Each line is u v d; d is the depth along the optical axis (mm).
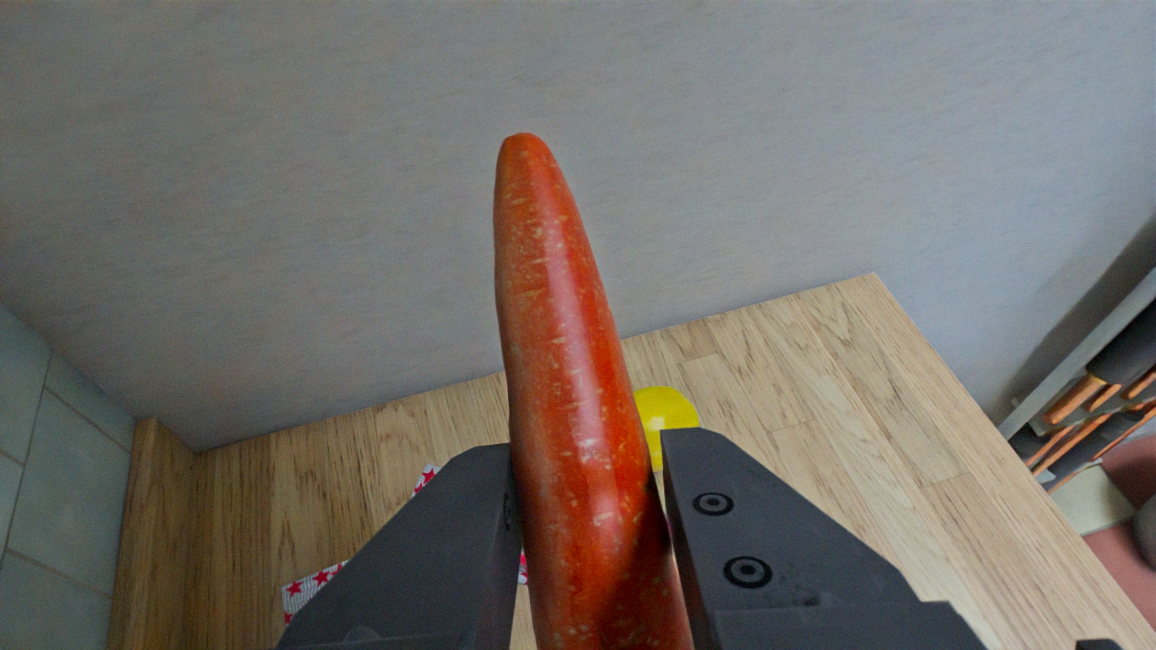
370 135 364
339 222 403
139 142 330
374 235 418
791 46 396
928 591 436
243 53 312
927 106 469
